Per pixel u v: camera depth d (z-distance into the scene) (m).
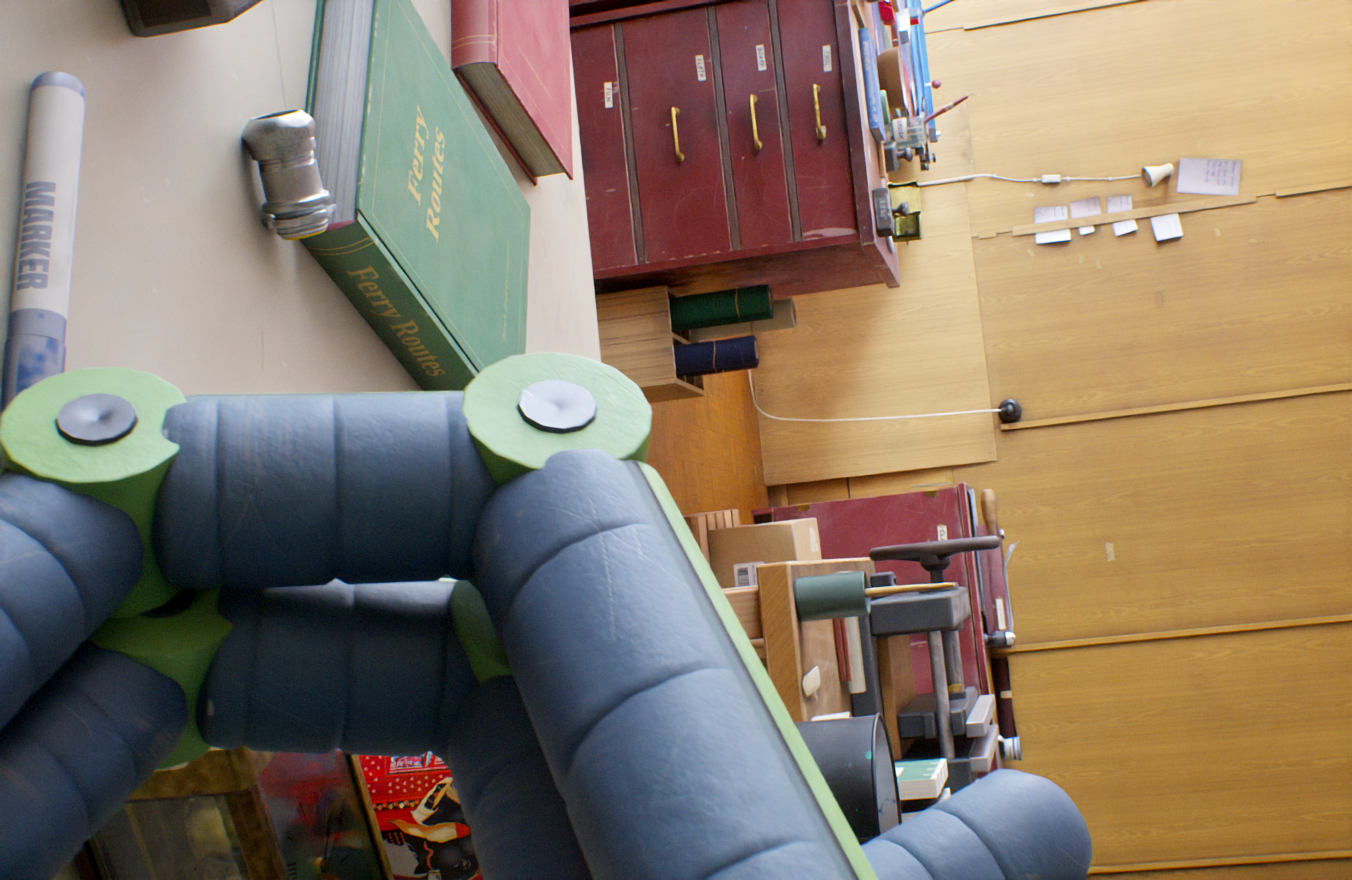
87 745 0.128
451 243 0.794
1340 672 5.964
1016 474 6.250
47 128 0.506
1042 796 0.169
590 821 0.114
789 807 0.109
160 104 0.596
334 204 0.673
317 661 0.139
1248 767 6.007
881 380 6.348
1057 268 6.269
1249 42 6.178
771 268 3.502
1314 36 6.130
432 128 0.787
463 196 0.820
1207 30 6.213
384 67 0.735
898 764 2.357
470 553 0.136
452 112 0.819
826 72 3.364
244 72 0.666
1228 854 6.002
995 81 6.366
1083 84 6.295
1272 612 6.026
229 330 0.627
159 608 0.137
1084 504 6.190
